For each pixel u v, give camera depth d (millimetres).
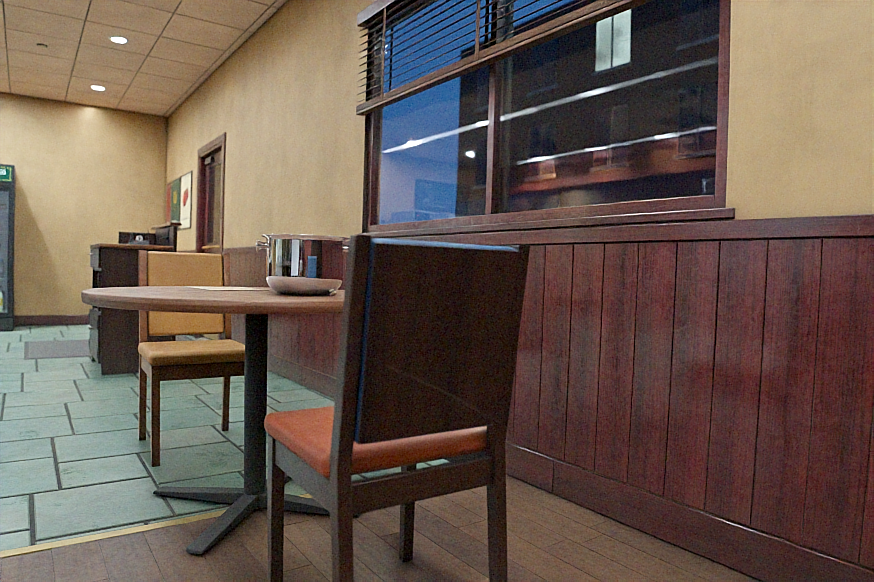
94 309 4736
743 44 1629
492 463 1327
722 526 1669
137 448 2583
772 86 1565
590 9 2006
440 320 1153
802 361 1500
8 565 1513
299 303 1526
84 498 1998
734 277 1651
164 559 1608
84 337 6322
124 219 7818
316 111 3991
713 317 1703
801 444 1498
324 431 1292
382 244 1052
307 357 4076
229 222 5616
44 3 4478
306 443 1218
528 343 2327
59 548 1629
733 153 1659
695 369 1748
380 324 1079
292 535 1800
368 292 1071
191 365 2429
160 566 1568
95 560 1576
